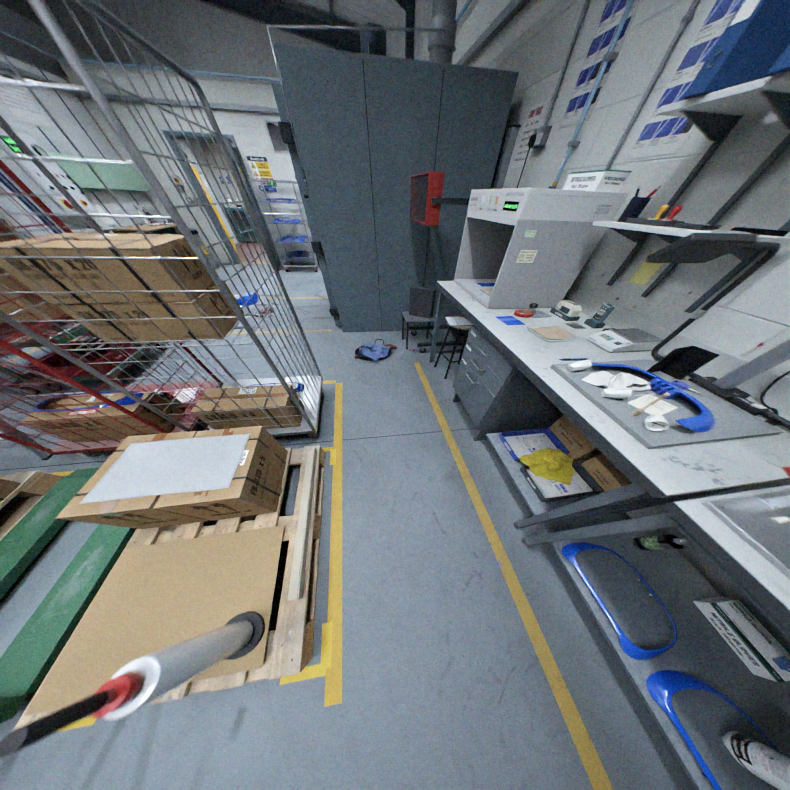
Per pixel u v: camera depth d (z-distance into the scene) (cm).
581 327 120.5
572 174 106.3
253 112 376.1
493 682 85.7
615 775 72.5
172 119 371.7
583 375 84.6
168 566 97.1
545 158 151.7
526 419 151.8
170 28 494.0
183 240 81.2
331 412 188.5
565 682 86.3
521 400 130.4
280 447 132.9
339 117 155.6
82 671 75.5
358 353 251.5
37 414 123.3
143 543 103.7
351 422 181.0
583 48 120.1
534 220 102.3
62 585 96.3
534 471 131.9
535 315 132.1
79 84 336.6
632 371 87.7
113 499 85.8
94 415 124.1
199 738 75.1
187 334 88.6
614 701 83.4
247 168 426.0
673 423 67.3
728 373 85.2
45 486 130.4
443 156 177.3
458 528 125.4
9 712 72.3
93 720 76.9
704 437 63.6
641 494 60.7
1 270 87.4
